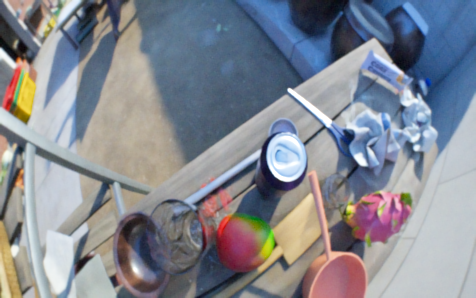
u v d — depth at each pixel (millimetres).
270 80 1054
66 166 300
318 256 257
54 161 260
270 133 306
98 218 886
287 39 971
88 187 944
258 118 327
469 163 148
